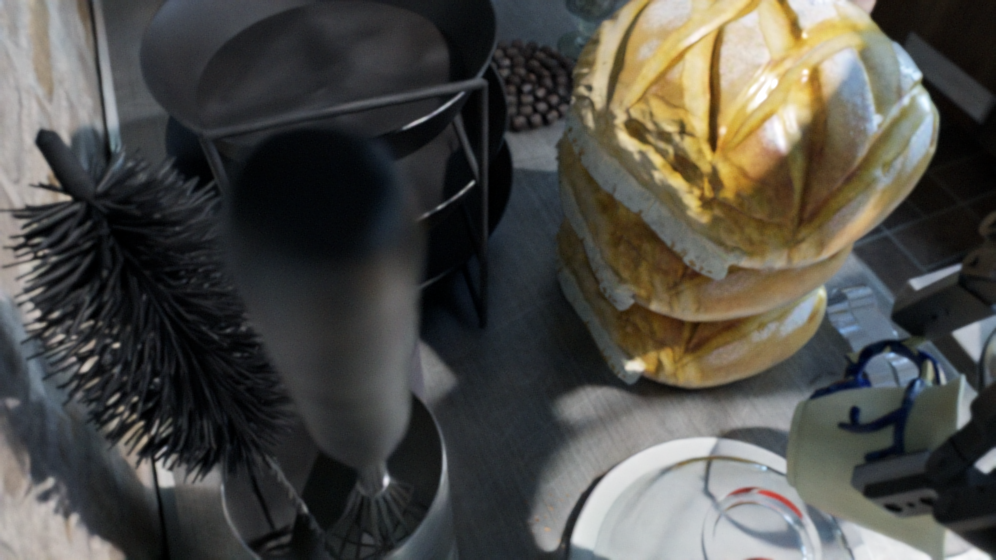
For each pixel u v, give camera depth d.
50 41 0.654
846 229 0.405
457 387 0.577
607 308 0.562
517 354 0.596
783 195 0.392
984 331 0.702
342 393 0.113
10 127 0.459
